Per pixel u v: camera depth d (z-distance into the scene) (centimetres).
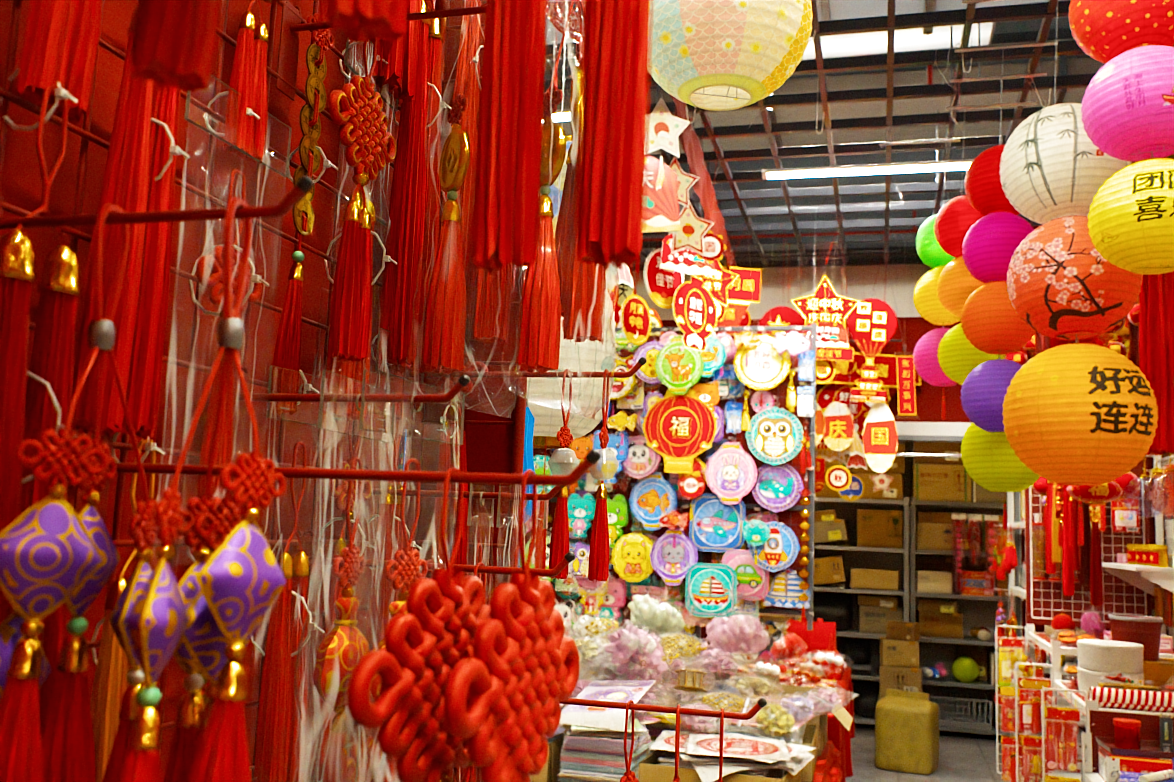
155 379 52.9
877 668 859.8
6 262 44.1
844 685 557.8
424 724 44.2
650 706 77.4
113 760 43.8
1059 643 478.2
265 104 63.2
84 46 48.7
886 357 650.1
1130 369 299.1
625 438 568.4
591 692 328.2
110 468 44.9
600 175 43.0
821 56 396.6
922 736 689.9
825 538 871.2
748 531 539.0
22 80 46.5
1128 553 527.0
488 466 87.5
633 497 574.1
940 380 441.9
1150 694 393.8
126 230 44.8
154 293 53.1
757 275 612.0
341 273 64.9
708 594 539.7
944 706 869.9
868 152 492.9
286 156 73.4
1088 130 286.9
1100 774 381.1
